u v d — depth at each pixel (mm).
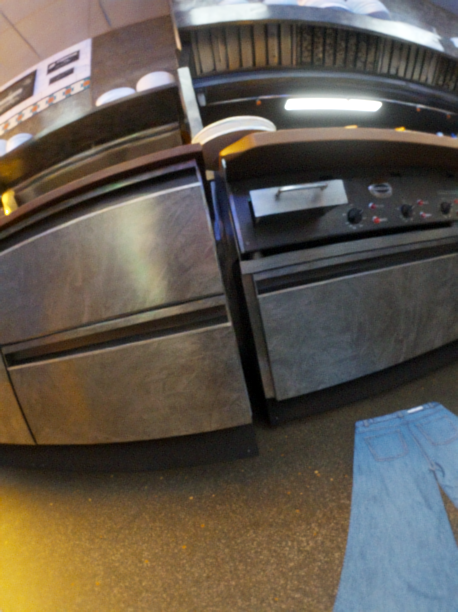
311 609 248
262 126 574
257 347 852
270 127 590
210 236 581
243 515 544
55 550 410
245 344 1469
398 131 524
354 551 348
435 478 439
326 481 592
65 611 231
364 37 718
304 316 788
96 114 1069
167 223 575
